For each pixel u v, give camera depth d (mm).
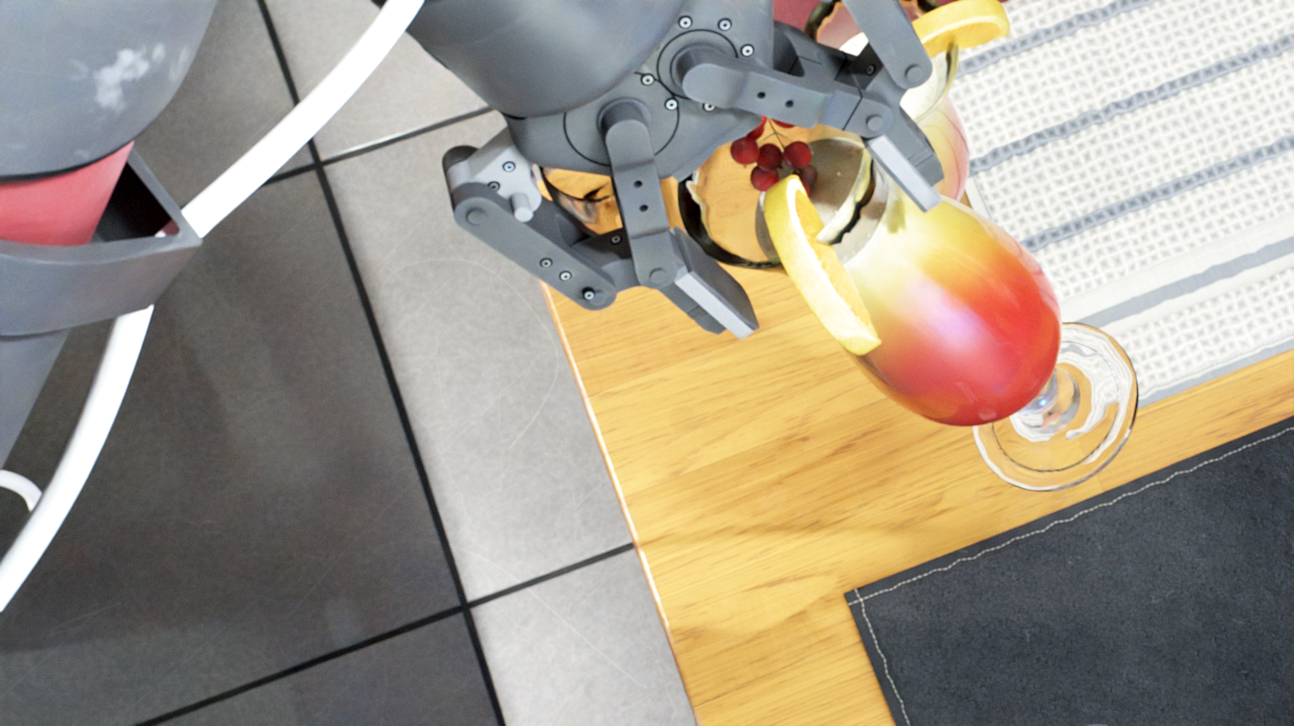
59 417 1790
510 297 1809
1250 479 1003
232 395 1793
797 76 532
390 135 1840
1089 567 995
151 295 341
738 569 1001
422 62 1854
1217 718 980
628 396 1020
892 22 520
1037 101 1047
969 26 809
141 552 1765
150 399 1793
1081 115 1045
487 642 1746
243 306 1809
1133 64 1051
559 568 1759
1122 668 985
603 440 1016
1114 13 1056
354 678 1741
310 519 1769
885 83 541
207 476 1778
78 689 1742
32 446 1785
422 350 1799
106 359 351
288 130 361
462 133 1840
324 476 1777
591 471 1775
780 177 624
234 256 1818
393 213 1825
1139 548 997
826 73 550
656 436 1016
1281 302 1024
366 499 1773
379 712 1735
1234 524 999
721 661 992
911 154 563
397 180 1832
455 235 1821
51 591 1759
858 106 537
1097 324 1022
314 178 1833
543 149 515
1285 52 1051
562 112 483
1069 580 994
